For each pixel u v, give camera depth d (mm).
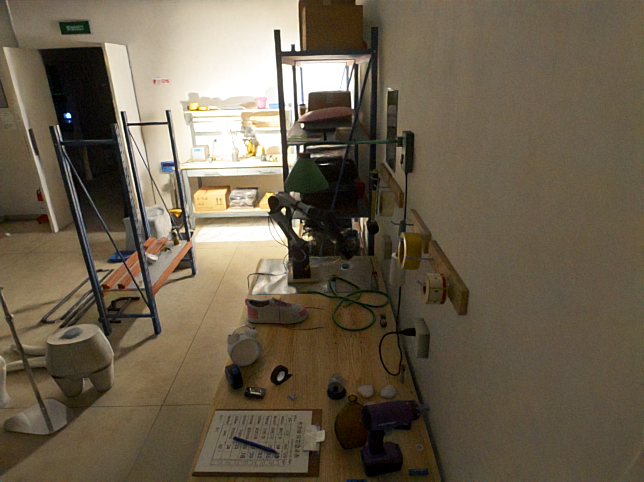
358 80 3126
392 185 1696
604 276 435
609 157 422
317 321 1712
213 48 4790
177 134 5156
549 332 548
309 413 1244
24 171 5303
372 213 2054
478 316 810
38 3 4581
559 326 523
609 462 432
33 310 3375
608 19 415
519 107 615
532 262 589
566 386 510
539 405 578
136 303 3446
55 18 4642
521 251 622
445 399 1058
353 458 1102
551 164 532
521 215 619
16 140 5152
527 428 615
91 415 2310
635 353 392
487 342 766
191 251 3806
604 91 426
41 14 4624
